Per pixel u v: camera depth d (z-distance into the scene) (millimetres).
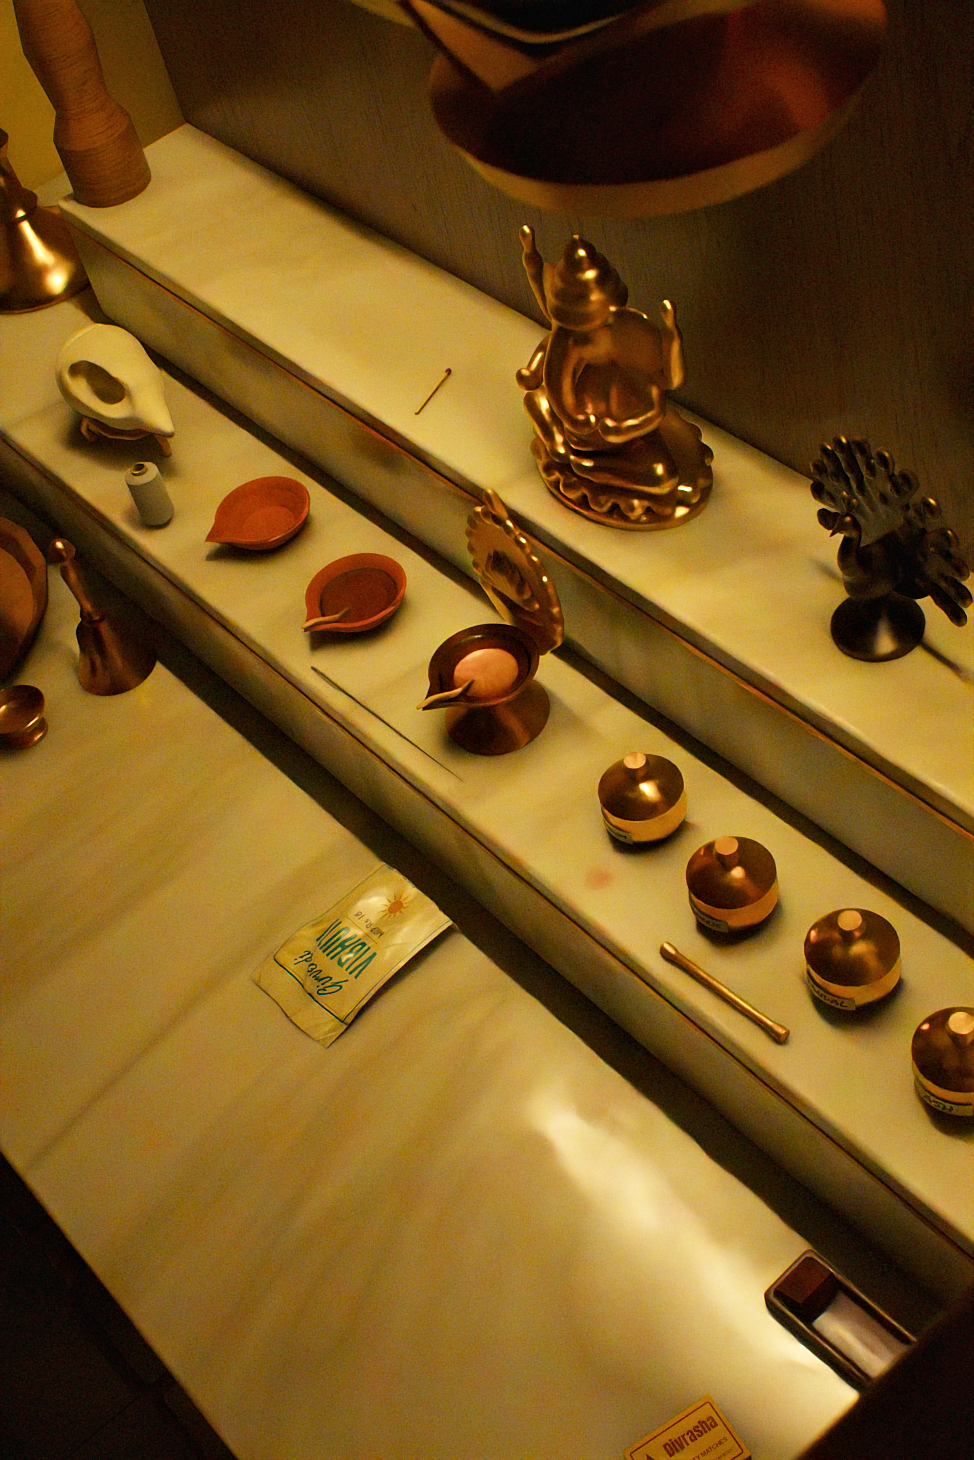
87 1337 1926
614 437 1053
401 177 1274
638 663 1136
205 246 1383
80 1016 1233
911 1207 943
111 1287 1104
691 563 1081
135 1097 1185
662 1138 1098
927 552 951
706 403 1145
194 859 1301
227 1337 1069
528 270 1085
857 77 269
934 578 958
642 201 268
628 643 1130
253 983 1224
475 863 1178
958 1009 950
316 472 1368
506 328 1253
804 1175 1045
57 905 1297
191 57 1420
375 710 1206
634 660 1138
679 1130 1099
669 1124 1103
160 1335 1078
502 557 1110
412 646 1237
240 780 1340
